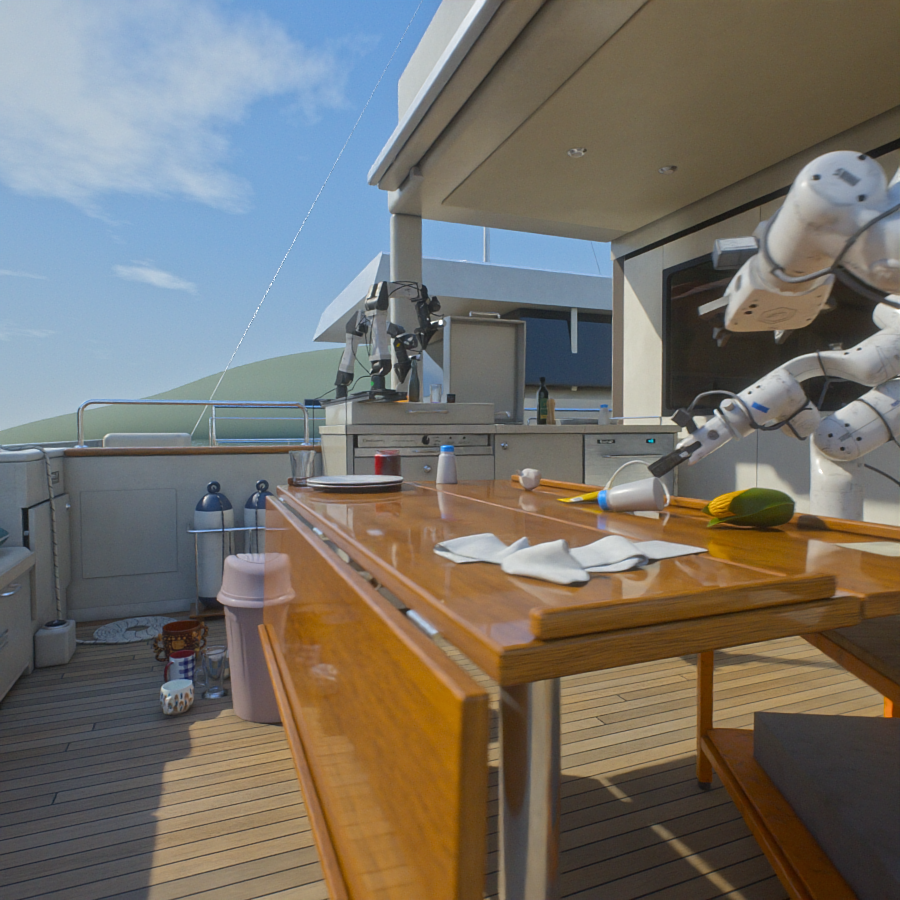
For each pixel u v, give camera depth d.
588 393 6.481
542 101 2.284
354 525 0.966
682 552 0.728
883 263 0.542
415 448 2.736
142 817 1.381
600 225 3.627
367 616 0.634
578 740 1.716
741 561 0.688
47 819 1.375
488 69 2.167
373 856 0.596
